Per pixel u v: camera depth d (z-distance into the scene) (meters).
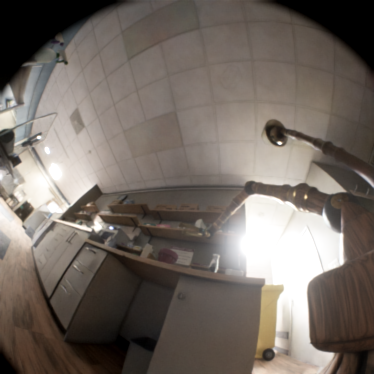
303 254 1.627
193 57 0.768
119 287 0.849
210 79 0.992
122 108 1.439
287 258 2.239
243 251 1.218
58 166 2.900
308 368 0.477
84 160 2.494
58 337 0.289
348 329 0.050
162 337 0.375
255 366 0.803
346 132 0.752
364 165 0.101
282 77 0.699
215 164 1.983
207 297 0.482
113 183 2.939
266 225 2.663
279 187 0.555
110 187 3.092
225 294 0.478
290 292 1.773
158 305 0.934
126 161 2.324
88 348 0.397
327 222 0.278
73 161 2.587
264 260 3.784
